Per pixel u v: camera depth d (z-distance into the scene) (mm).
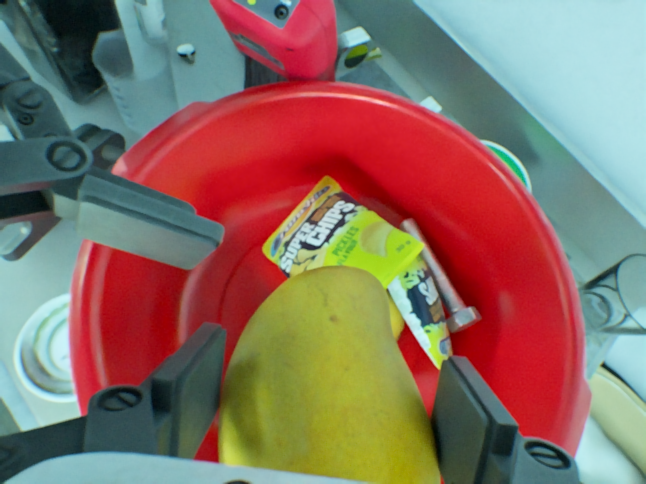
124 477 52
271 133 368
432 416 127
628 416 621
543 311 334
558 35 420
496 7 454
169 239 114
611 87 409
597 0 375
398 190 443
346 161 426
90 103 449
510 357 353
